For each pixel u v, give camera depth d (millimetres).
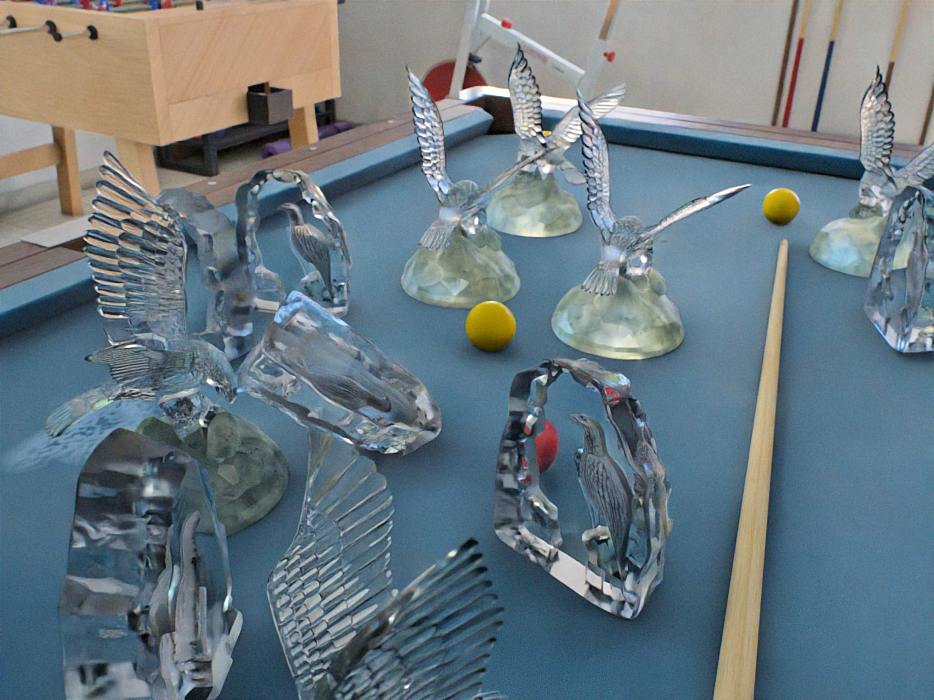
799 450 752
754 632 540
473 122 1640
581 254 1153
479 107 1841
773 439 767
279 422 772
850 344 936
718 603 586
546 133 1525
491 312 873
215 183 1251
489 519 659
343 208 1297
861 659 545
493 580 601
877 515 675
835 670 537
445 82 4035
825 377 869
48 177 3790
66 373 840
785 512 675
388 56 4615
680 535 648
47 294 911
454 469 715
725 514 671
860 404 824
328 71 2758
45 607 568
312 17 2632
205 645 491
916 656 549
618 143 1709
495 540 638
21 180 3682
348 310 982
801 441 765
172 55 2206
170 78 2217
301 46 2620
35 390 811
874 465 735
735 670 508
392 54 4599
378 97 4741
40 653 534
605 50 3634
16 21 2321
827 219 1305
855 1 3509
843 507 683
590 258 1141
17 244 1023
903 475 723
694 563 621
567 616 572
